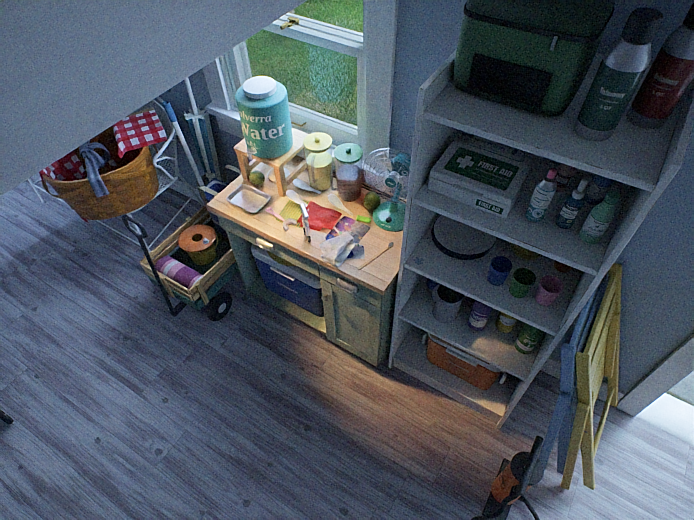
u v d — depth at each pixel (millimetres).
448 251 1638
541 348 1744
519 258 1661
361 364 2328
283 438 2107
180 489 1983
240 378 2294
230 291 2625
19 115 396
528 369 1759
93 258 2798
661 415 2139
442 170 1365
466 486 1969
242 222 1914
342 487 1975
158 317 2526
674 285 1583
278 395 2235
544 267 1634
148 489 1986
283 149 1881
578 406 1501
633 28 905
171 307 2353
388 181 1695
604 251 1262
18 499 1975
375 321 1913
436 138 1366
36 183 3232
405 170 1719
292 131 2001
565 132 1105
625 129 1107
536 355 1795
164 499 1961
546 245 1279
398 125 1755
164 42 486
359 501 1940
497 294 1566
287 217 1921
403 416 2159
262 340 2424
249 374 2306
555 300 1546
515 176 1342
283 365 2333
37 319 2534
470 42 1100
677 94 1034
